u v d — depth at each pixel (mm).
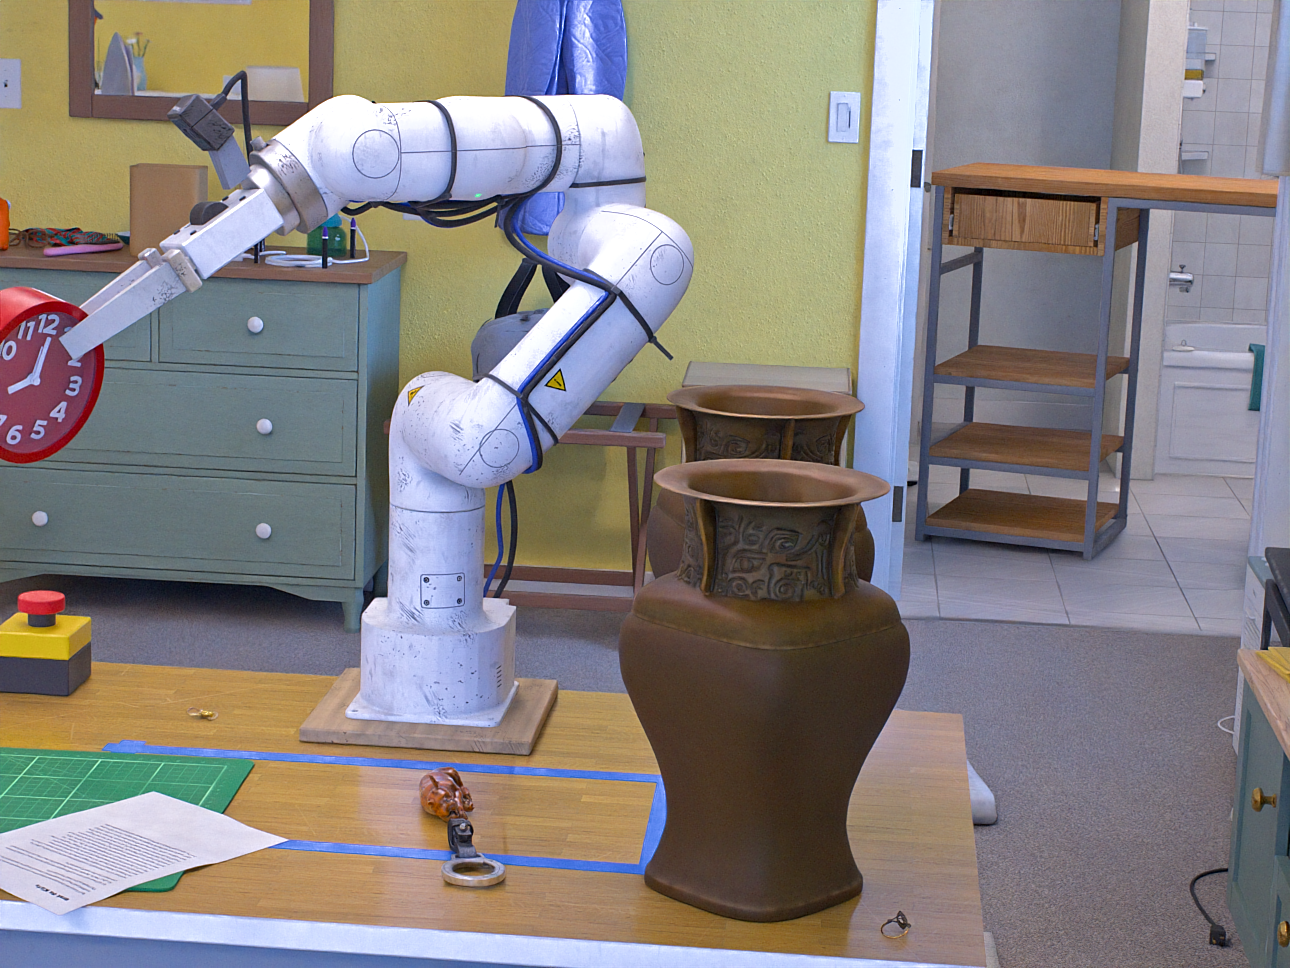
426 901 1817
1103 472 8214
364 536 5907
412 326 6242
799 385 5846
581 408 2114
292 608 6171
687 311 6178
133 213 5881
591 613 6225
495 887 1849
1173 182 6885
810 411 2191
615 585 6174
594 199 2196
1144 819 4854
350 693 2271
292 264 5816
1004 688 5704
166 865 1859
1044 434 7344
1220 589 6698
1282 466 6108
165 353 5859
